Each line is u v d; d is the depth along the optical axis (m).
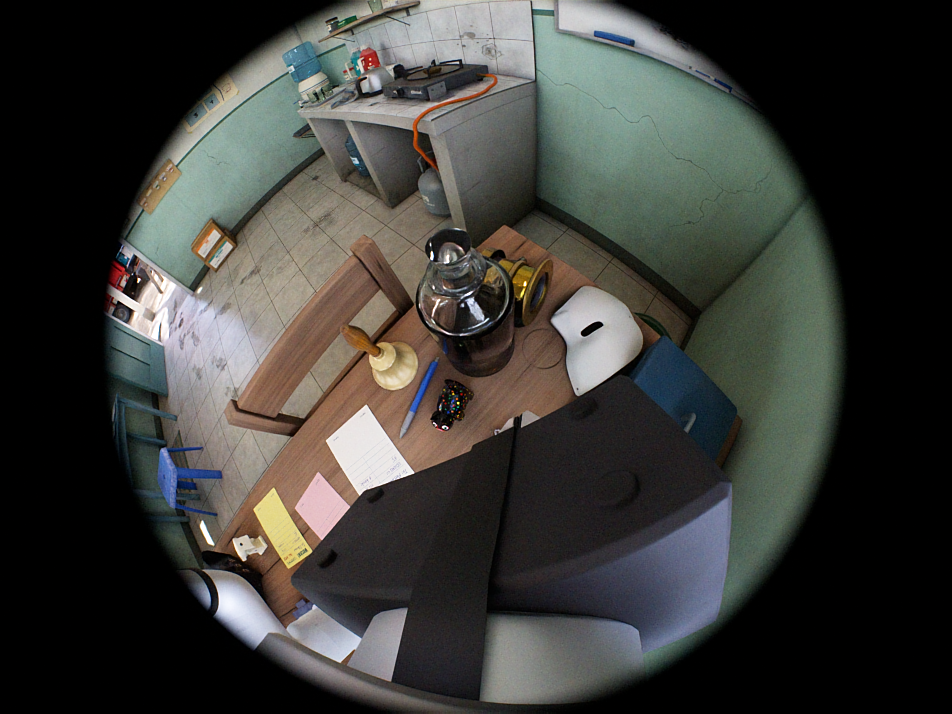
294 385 0.448
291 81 1.288
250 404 0.371
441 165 0.902
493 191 1.139
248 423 0.374
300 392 1.306
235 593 0.119
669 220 0.889
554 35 0.493
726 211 0.623
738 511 0.218
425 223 1.571
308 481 0.406
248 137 1.424
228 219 1.848
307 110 1.080
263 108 1.310
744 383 0.416
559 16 0.395
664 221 0.915
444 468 0.068
